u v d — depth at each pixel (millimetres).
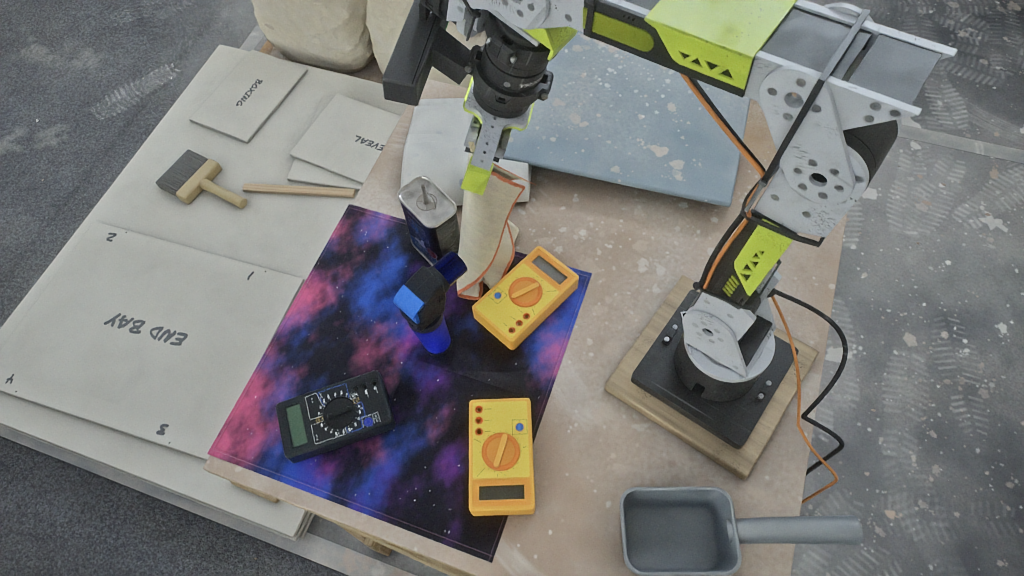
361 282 913
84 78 2227
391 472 790
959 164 1914
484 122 630
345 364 857
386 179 994
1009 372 1624
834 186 454
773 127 448
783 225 518
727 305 644
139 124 2122
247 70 2039
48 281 1731
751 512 753
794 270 894
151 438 1511
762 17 434
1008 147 1933
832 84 403
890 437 1563
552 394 828
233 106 1972
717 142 951
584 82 1015
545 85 616
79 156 2071
